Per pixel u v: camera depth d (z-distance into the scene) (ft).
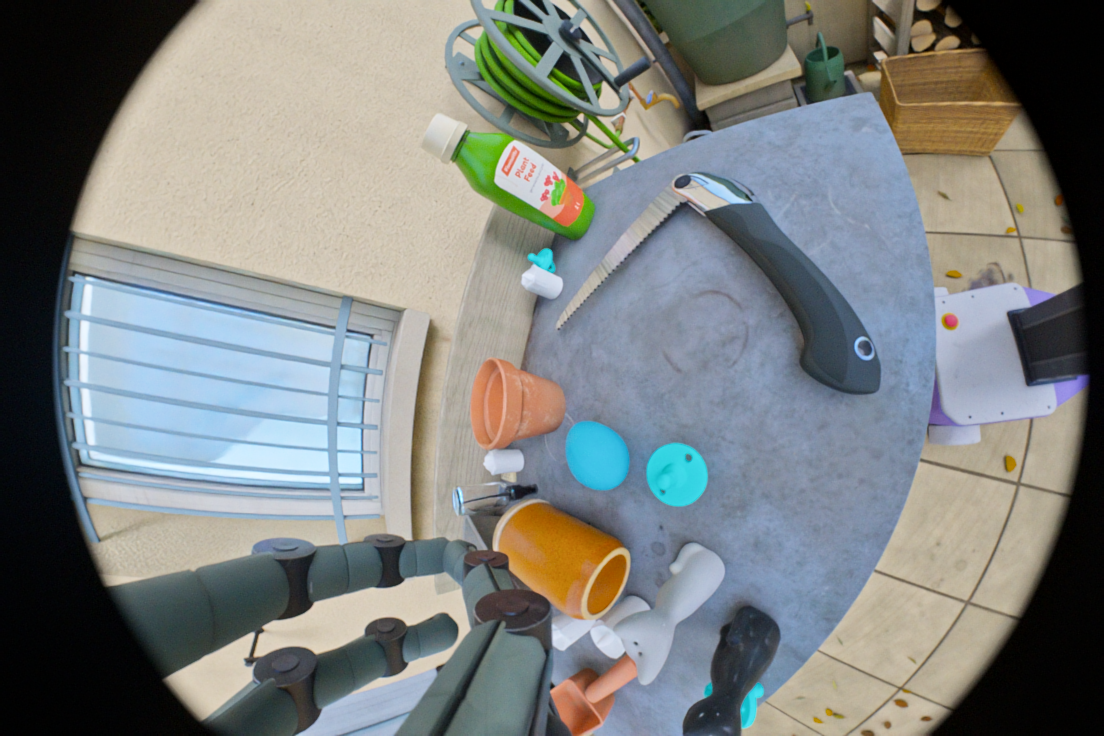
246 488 0.759
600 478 0.592
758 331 0.495
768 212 0.477
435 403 1.274
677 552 0.524
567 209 0.969
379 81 0.601
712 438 0.544
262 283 0.794
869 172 0.248
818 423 0.355
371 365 1.477
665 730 0.267
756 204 0.450
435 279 1.168
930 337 0.183
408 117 0.792
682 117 2.946
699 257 0.645
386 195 0.872
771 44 1.019
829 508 0.291
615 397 0.815
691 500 0.456
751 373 0.497
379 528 1.373
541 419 0.888
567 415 0.985
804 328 0.365
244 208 0.407
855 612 0.822
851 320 0.284
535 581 0.514
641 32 1.677
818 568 0.261
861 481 0.256
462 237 1.219
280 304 0.907
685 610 0.311
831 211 0.343
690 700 0.289
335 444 1.019
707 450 0.546
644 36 1.731
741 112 2.092
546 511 0.739
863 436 0.274
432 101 0.836
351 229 0.801
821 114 0.305
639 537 0.625
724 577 0.407
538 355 1.229
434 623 0.168
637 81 1.994
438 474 1.070
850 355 0.280
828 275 0.362
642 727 0.314
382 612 0.977
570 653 0.663
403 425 1.035
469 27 0.617
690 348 0.638
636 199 0.879
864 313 0.298
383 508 1.535
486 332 1.169
